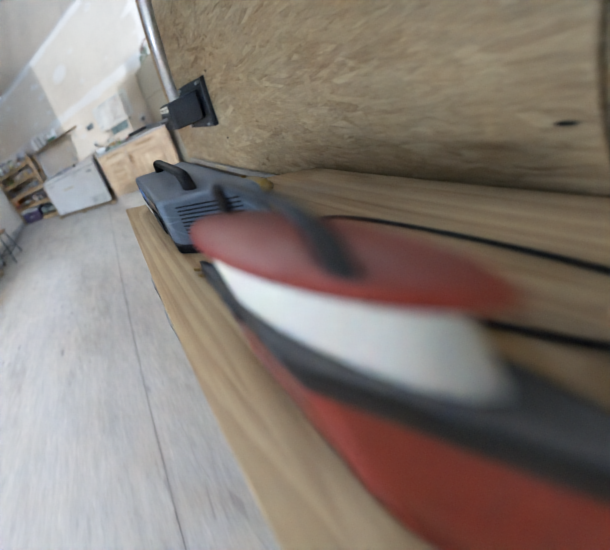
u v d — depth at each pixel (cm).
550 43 23.6
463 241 25.1
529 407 11.0
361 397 12.2
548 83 24.4
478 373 10.9
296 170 45.6
